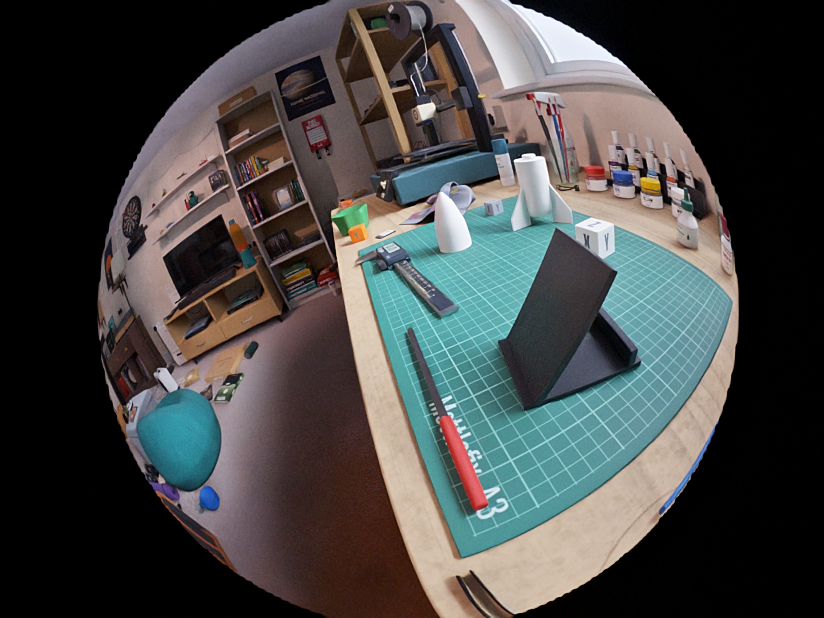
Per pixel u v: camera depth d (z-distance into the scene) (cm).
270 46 105.6
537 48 61.1
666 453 8.8
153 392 195.5
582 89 46.5
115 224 140.8
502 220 40.3
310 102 190.0
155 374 168.2
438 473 13.4
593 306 11.7
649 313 16.9
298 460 106.0
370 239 52.0
